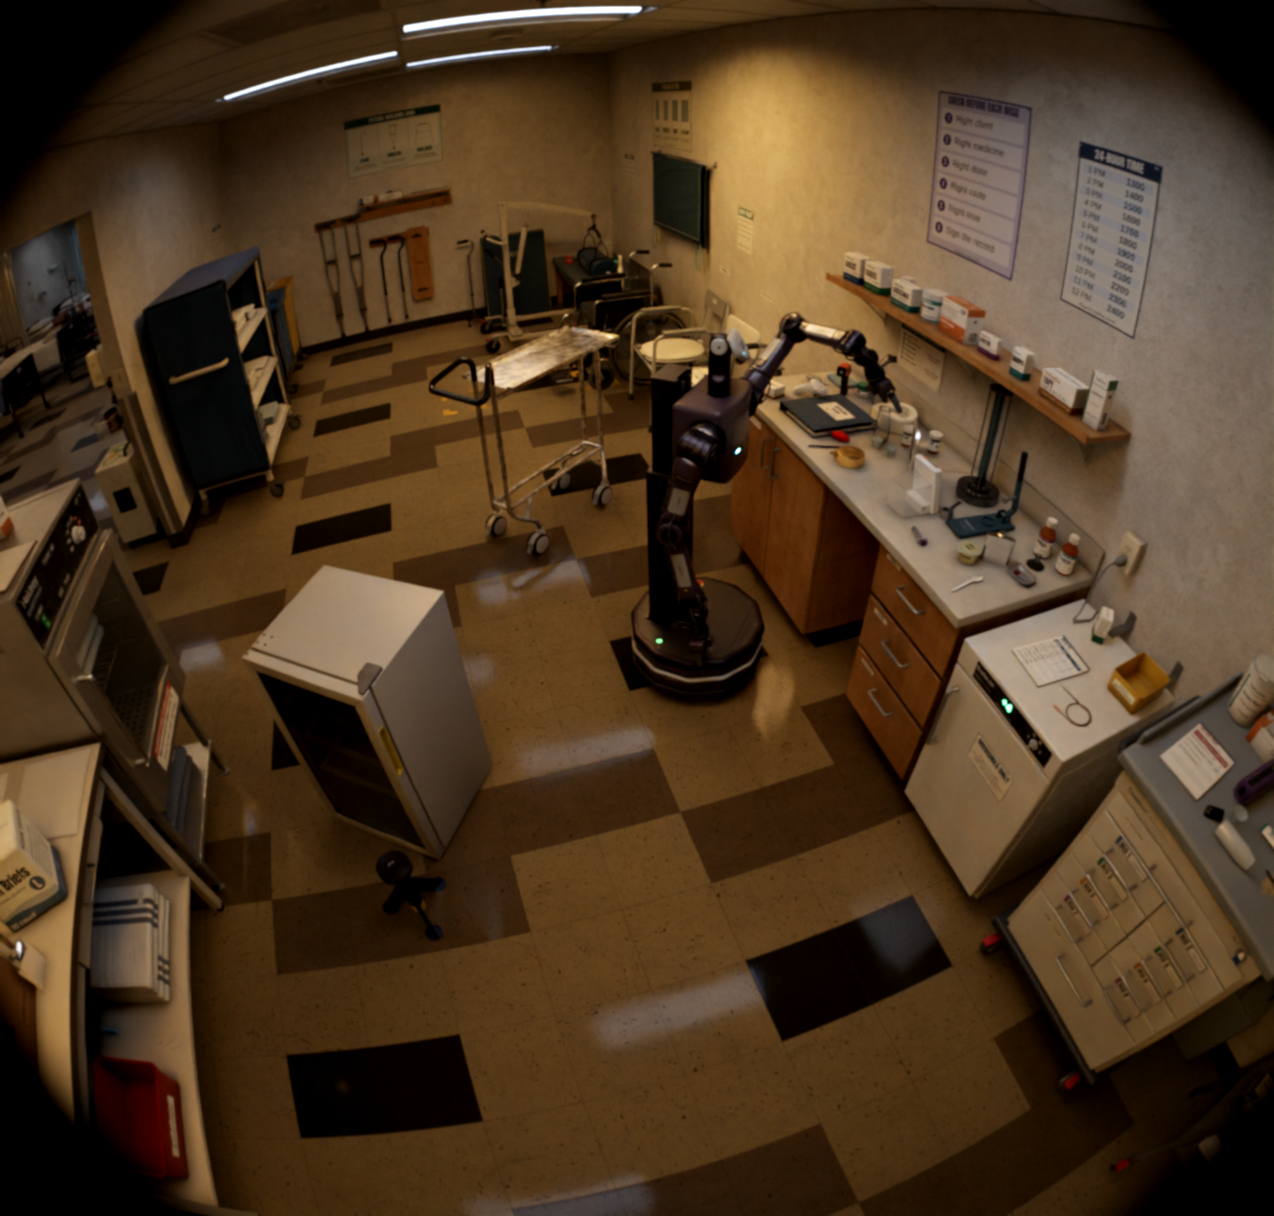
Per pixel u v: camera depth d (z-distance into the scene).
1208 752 1.296
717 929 2.125
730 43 3.180
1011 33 1.497
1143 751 1.331
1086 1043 1.473
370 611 1.989
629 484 4.081
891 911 2.139
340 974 1.935
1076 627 1.927
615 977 1.998
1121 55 1.167
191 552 3.700
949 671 2.044
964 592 1.966
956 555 2.099
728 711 2.823
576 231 6.296
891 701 2.380
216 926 1.997
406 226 5.699
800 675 2.963
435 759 2.169
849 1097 1.658
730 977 1.994
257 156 4.659
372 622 1.953
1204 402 1.439
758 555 3.273
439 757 2.193
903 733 2.337
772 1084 1.712
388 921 2.106
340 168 5.078
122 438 5.159
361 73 3.797
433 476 4.207
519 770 2.607
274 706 1.966
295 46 1.931
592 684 2.936
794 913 2.158
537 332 5.750
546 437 4.535
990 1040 1.740
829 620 2.998
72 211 2.087
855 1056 1.761
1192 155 1.139
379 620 1.959
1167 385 1.553
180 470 3.774
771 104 3.059
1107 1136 1.376
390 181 5.348
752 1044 1.817
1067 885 1.578
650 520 2.543
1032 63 1.495
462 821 2.429
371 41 2.378
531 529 3.760
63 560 1.478
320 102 4.562
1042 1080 1.595
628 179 5.561
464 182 5.609
